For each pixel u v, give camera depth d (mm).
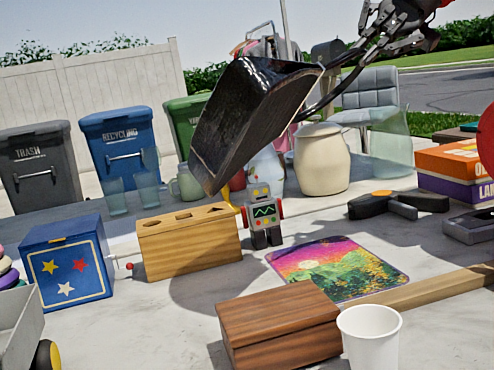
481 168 1010
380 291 740
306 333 566
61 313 859
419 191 1208
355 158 1734
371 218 1075
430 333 611
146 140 3829
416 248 874
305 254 932
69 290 870
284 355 566
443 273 763
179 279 920
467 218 909
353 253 898
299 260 908
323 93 4875
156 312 800
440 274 761
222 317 596
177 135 3894
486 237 849
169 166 6790
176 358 654
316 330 569
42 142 3634
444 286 685
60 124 3642
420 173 1183
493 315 626
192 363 636
